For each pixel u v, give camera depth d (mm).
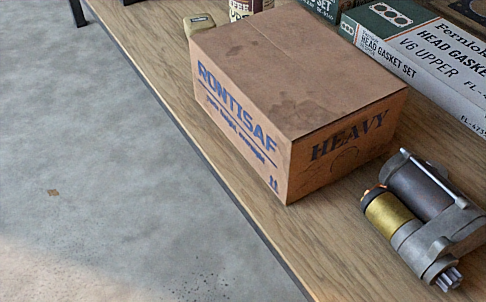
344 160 711
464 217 601
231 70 704
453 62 876
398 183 666
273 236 667
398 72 924
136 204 973
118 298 829
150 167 1045
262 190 725
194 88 850
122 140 1103
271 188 721
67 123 1141
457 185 735
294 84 683
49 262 878
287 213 695
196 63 787
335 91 672
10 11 1502
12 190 996
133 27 1044
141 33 1027
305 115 636
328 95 666
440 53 896
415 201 645
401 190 662
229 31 779
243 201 710
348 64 717
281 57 729
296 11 825
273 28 786
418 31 949
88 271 866
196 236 920
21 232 923
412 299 603
